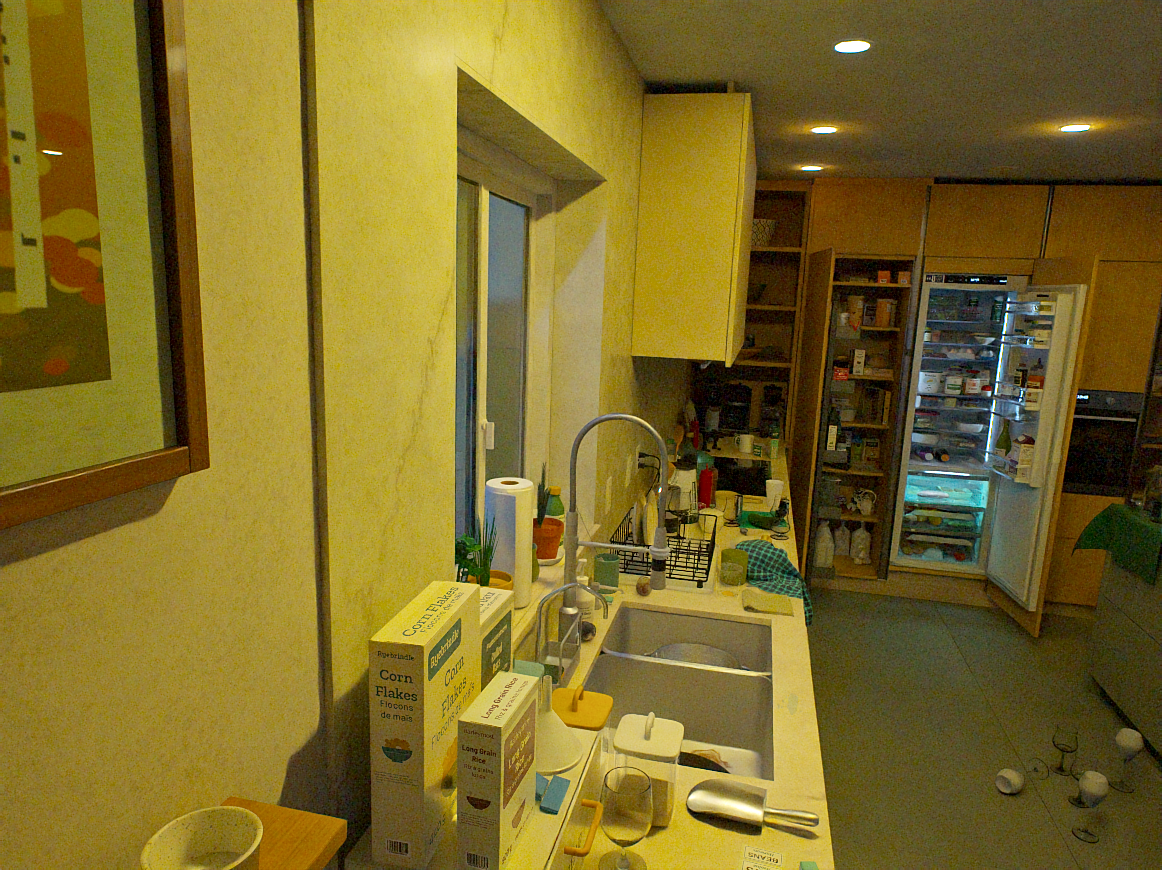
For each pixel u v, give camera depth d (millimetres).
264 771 809
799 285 4648
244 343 724
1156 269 4102
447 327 1154
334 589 895
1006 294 4518
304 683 871
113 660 602
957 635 4237
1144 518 3297
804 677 1783
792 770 1427
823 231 4442
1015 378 4061
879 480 4954
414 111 995
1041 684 3716
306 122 791
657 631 2185
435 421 1138
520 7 1353
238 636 750
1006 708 3478
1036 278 4194
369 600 982
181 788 688
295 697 855
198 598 690
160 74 575
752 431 5118
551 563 1994
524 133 1570
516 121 1462
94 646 583
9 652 515
